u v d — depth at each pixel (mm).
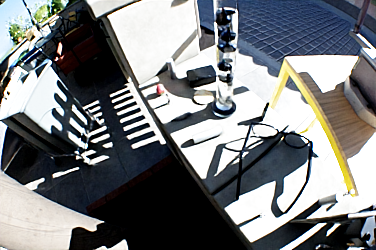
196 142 355
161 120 410
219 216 999
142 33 380
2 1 1074
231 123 381
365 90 337
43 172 1391
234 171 322
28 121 780
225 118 390
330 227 218
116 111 1692
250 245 243
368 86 318
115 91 1867
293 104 1464
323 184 271
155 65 479
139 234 528
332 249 190
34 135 987
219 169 328
